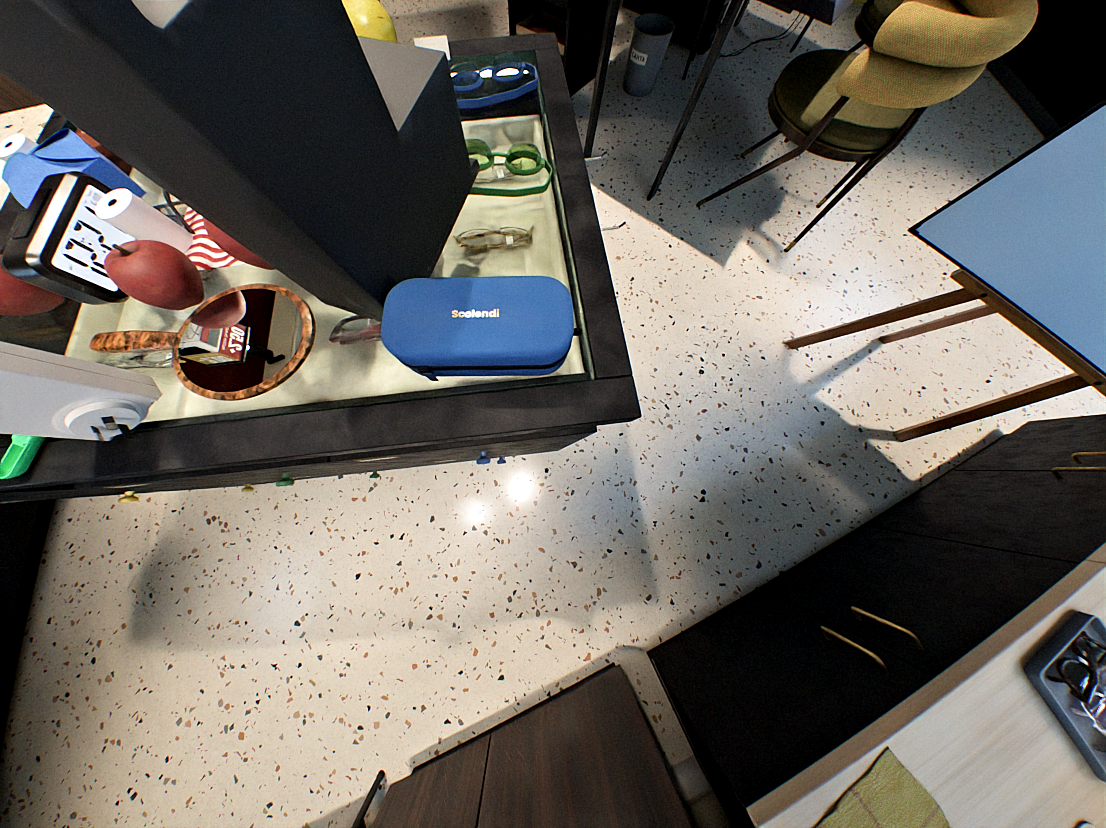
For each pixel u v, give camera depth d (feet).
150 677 3.066
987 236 2.157
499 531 3.436
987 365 3.893
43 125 1.284
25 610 3.212
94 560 3.389
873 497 3.467
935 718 1.487
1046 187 1.831
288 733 2.933
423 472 3.626
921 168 4.871
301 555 3.390
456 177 0.942
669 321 4.126
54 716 2.959
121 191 0.888
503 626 3.178
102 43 0.258
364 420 0.873
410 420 0.871
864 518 3.406
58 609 3.246
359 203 0.611
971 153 4.973
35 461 0.852
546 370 0.848
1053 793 1.374
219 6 0.318
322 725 2.951
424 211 0.838
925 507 2.948
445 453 1.588
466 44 1.352
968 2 2.553
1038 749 1.430
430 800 2.271
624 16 6.107
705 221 4.586
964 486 2.947
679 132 3.686
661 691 2.998
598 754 2.072
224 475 1.406
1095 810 1.343
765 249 4.433
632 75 5.110
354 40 0.483
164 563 3.377
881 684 1.739
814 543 3.346
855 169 3.954
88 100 0.345
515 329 0.730
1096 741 1.417
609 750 2.065
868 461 3.580
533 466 3.627
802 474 3.553
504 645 3.131
